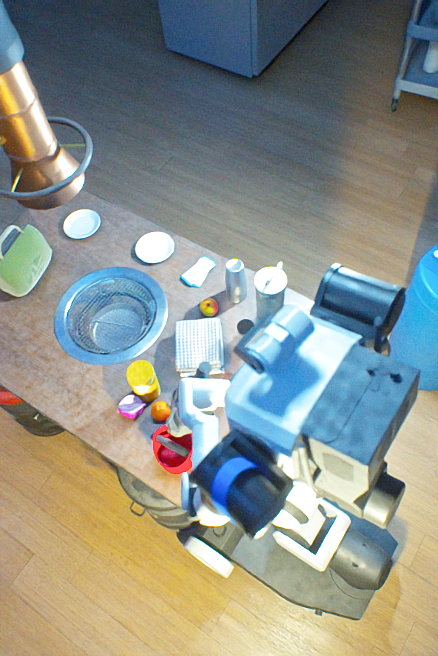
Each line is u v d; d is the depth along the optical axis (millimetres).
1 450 2444
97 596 2121
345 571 1802
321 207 2980
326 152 3178
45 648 2048
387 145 3166
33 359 1823
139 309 2023
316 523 1872
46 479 2363
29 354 1833
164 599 2097
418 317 2043
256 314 1839
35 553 2217
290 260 2825
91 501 2303
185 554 2170
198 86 3556
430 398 2404
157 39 3839
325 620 2020
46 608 2115
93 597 2121
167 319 1857
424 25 2850
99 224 2066
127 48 3815
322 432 900
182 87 3564
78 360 1807
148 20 3958
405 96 3355
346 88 3433
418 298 1992
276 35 3410
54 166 1261
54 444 2438
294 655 1974
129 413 1642
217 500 890
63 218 2118
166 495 1569
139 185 3168
